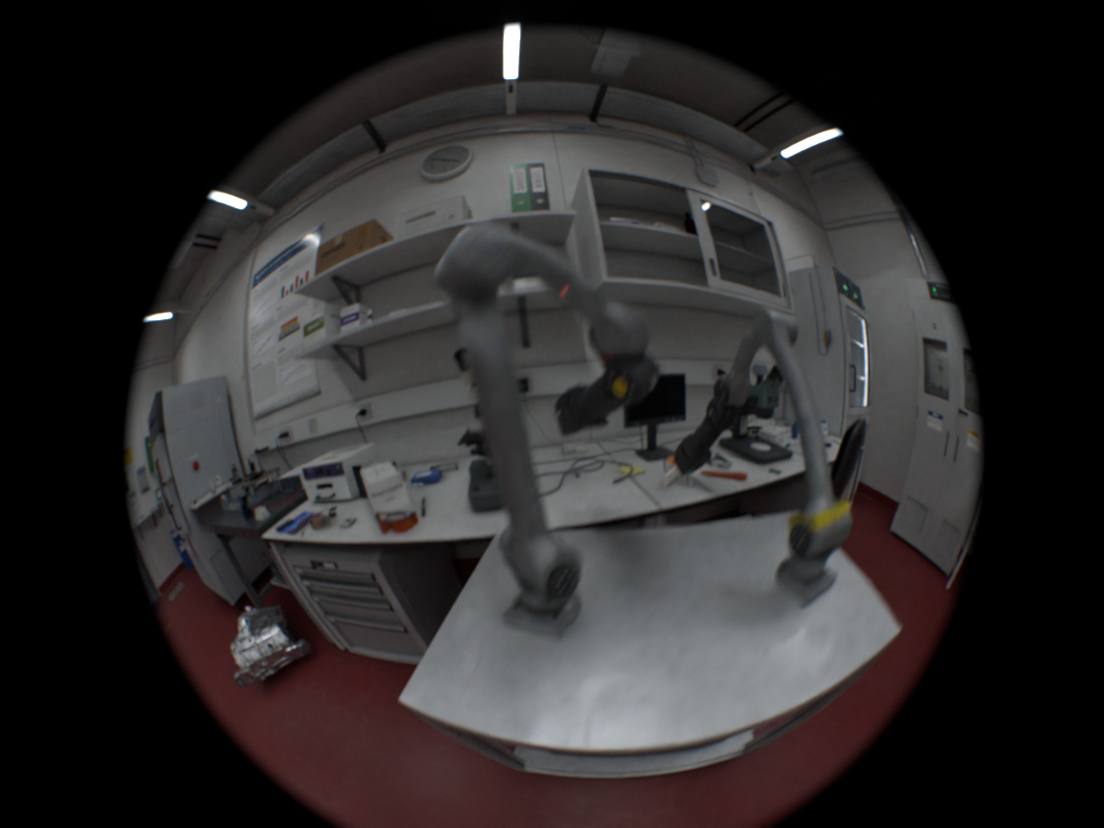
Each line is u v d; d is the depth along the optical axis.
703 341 1.273
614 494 0.782
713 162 0.822
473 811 0.232
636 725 0.170
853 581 0.212
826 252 1.044
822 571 0.253
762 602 0.278
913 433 0.686
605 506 0.720
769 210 0.960
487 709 0.202
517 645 0.298
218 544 0.689
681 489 0.752
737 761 0.279
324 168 0.485
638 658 0.257
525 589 0.321
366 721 0.496
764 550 0.381
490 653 0.285
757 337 0.351
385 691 0.679
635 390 0.354
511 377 0.245
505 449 0.258
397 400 1.141
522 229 0.872
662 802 0.231
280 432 1.064
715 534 0.467
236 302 0.722
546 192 0.733
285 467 1.210
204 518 0.594
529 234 0.926
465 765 0.428
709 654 0.233
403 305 1.068
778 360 0.318
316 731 0.314
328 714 0.439
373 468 0.852
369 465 1.027
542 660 0.273
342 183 0.667
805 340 1.103
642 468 0.950
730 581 0.341
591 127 0.754
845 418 0.907
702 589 0.343
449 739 0.529
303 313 0.953
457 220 0.744
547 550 0.292
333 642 0.824
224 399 0.864
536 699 0.218
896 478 0.930
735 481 0.733
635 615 0.327
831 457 0.756
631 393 0.362
